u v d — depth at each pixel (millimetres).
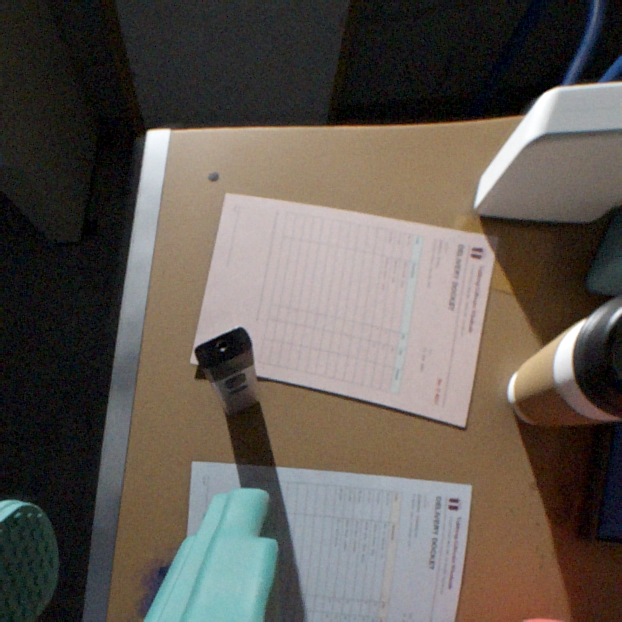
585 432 271
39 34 843
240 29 755
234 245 326
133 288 353
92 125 1149
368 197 295
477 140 270
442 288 289
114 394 366
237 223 323
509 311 277
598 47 771
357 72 931
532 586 291
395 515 317
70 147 1069
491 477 294
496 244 274
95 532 381
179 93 902
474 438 295
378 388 311
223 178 323
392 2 795
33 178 953
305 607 342
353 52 889
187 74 854
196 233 335
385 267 299
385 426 314
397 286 298
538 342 274
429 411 303
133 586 377
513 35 577
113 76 1035
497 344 283
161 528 366
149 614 65
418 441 308
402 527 316
